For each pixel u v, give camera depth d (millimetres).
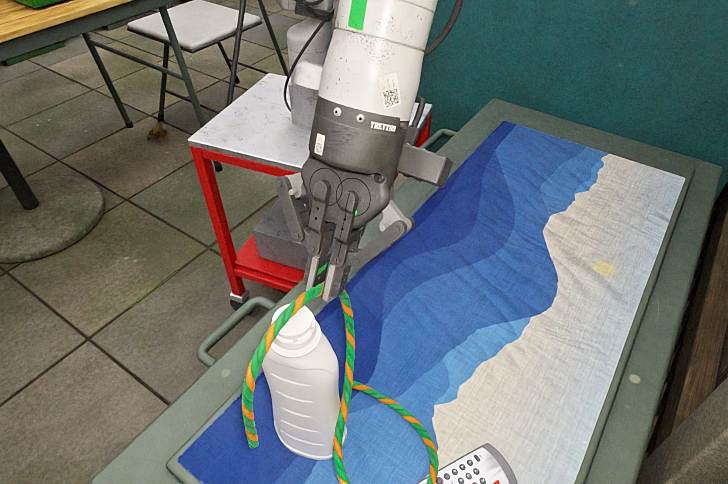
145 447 572
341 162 364
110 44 2872
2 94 2422
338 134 358
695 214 880
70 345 1365
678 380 831
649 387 631
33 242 1596
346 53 342
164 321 1427
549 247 799
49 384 1279
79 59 2720
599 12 1004
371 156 363
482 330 679
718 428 565
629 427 592
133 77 2563
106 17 1326
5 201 1730
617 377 628
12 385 1276
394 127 362
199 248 1646
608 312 703
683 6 919
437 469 516
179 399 616
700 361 821
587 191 906
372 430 575
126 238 1680
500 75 1206
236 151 1000
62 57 2738
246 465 545
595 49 1049
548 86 1153
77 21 1270
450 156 1010
